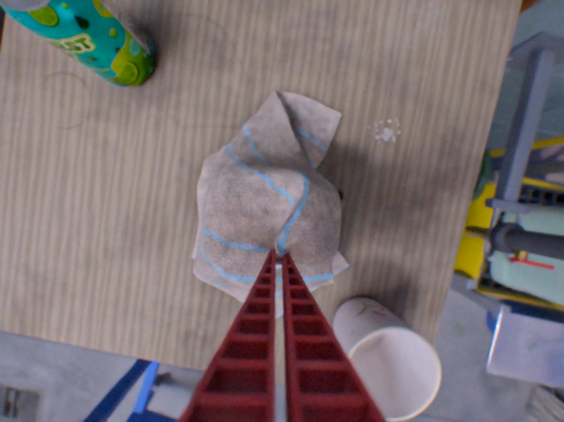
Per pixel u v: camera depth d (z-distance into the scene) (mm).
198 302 286
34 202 278
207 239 177
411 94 275
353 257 285
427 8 270
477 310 1178
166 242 282
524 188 843
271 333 90
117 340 288
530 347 700
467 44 272
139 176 278
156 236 282
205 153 277
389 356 259
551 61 401
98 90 272
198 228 263
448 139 278
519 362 702
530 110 405
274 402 66
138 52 236
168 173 278
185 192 279
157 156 277
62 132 274
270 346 84
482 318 1180
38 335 287
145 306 286
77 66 270
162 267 284
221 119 275
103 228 281
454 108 276
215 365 76
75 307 286
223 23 269
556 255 322
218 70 272
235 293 272
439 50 273
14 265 282
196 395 67
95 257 282
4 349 1170
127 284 285
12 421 1190
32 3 162
